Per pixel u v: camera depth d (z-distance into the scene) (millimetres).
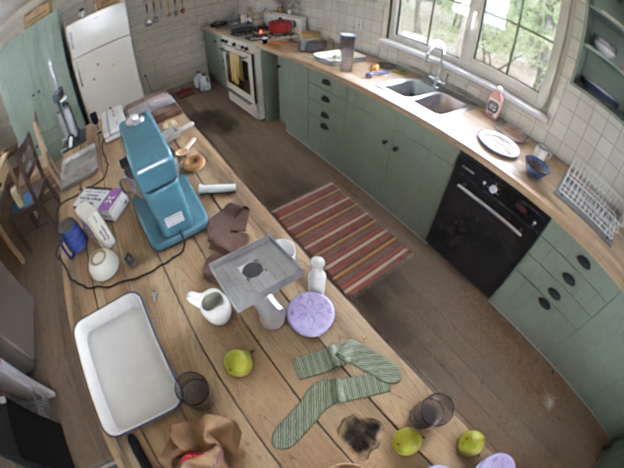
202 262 910
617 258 921
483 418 1313
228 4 3448
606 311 976
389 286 1907
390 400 654
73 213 1041
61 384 1285
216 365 703
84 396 1278
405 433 548
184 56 3643
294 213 2295
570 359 1254
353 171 2373
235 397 652
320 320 726
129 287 842
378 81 1873
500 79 1537
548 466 987
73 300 780
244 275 731
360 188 2509
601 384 1026
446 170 1622
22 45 1533
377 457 560
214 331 765
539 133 1473
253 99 2985
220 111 3418
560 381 1375
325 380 688
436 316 1763
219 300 792
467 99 1741
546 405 1288
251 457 555
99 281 838
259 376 692
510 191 1305
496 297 1750
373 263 2013
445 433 586
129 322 755
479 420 1309
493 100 1557
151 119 834
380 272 1967
